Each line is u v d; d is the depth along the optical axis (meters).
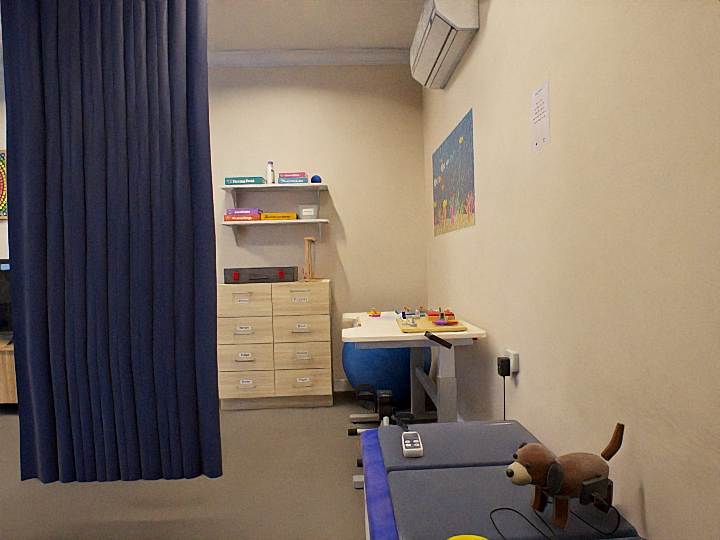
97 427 1.893
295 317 3.302
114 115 1.882
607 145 1.179
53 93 1.865
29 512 1.966
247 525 1.847
